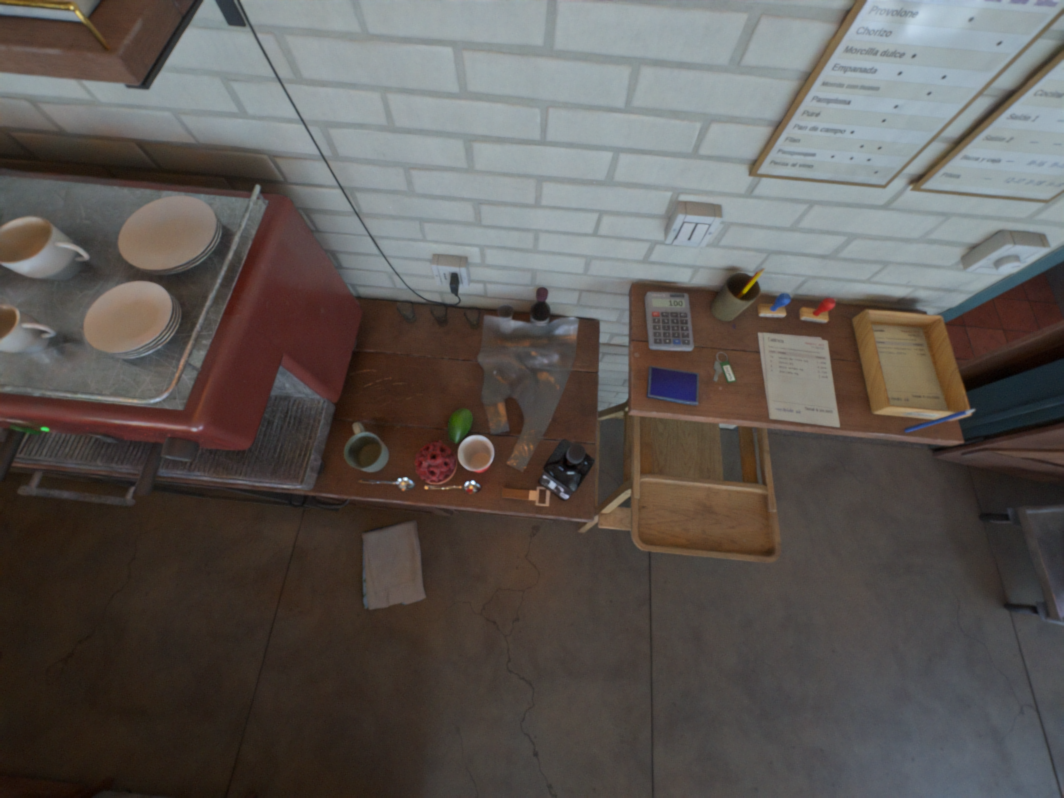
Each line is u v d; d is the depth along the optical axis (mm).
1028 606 1693
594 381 1120
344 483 1009
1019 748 1600
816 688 1652
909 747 1592
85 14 420
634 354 952
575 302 1130
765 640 1707
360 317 1065
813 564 1816
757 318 994
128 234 655
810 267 916
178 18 468
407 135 708
